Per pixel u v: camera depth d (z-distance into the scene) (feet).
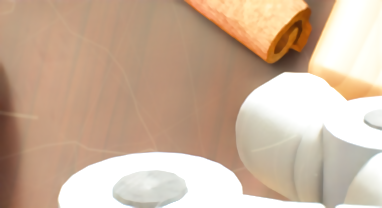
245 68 0.899
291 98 0.489
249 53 0.901
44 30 0.969
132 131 0.918
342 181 0.443
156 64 0.926
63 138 0.938
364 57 0.726
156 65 0.925
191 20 0.924
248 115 0.502
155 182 0.318
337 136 0.439
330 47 0.737
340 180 0.444
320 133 0.464
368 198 0.415
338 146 0.440
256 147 0.494
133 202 0.305
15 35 0.977
